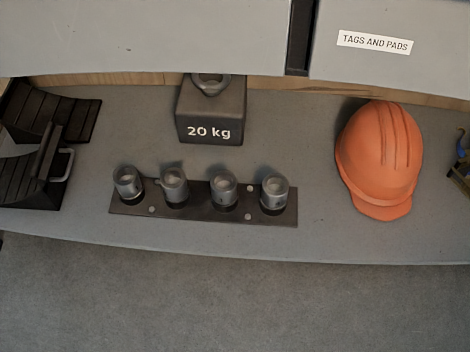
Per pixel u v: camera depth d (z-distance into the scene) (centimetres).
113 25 35.2
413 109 103.8
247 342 88.4
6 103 91.8
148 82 112.6
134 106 104.6
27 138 96.1
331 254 81.2
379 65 36.6
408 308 91.2
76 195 89.6
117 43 37.2
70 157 84.5
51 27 35.3
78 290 95.1
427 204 87.2
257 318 91.7
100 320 90.9
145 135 99.0
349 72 38.0
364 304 92.6
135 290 95.5
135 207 87.1
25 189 85.0
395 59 35.7
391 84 38.5
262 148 96.3
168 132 99.4
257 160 94.4
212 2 32.7
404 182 81.3
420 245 81.5
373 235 83.3
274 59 37.7
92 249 101.5
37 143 98.0
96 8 33.4
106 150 96.7
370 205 86.3
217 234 84.2
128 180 84.5
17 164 92.2
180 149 96.4
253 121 100.9
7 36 36.0
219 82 92.9
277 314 92.1
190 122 89.8
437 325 88.0
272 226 85.0
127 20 34.7
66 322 90.2
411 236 82.8
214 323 91.1
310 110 103.0
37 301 92.8
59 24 35.0
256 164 93.7
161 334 89.5
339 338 88.2
